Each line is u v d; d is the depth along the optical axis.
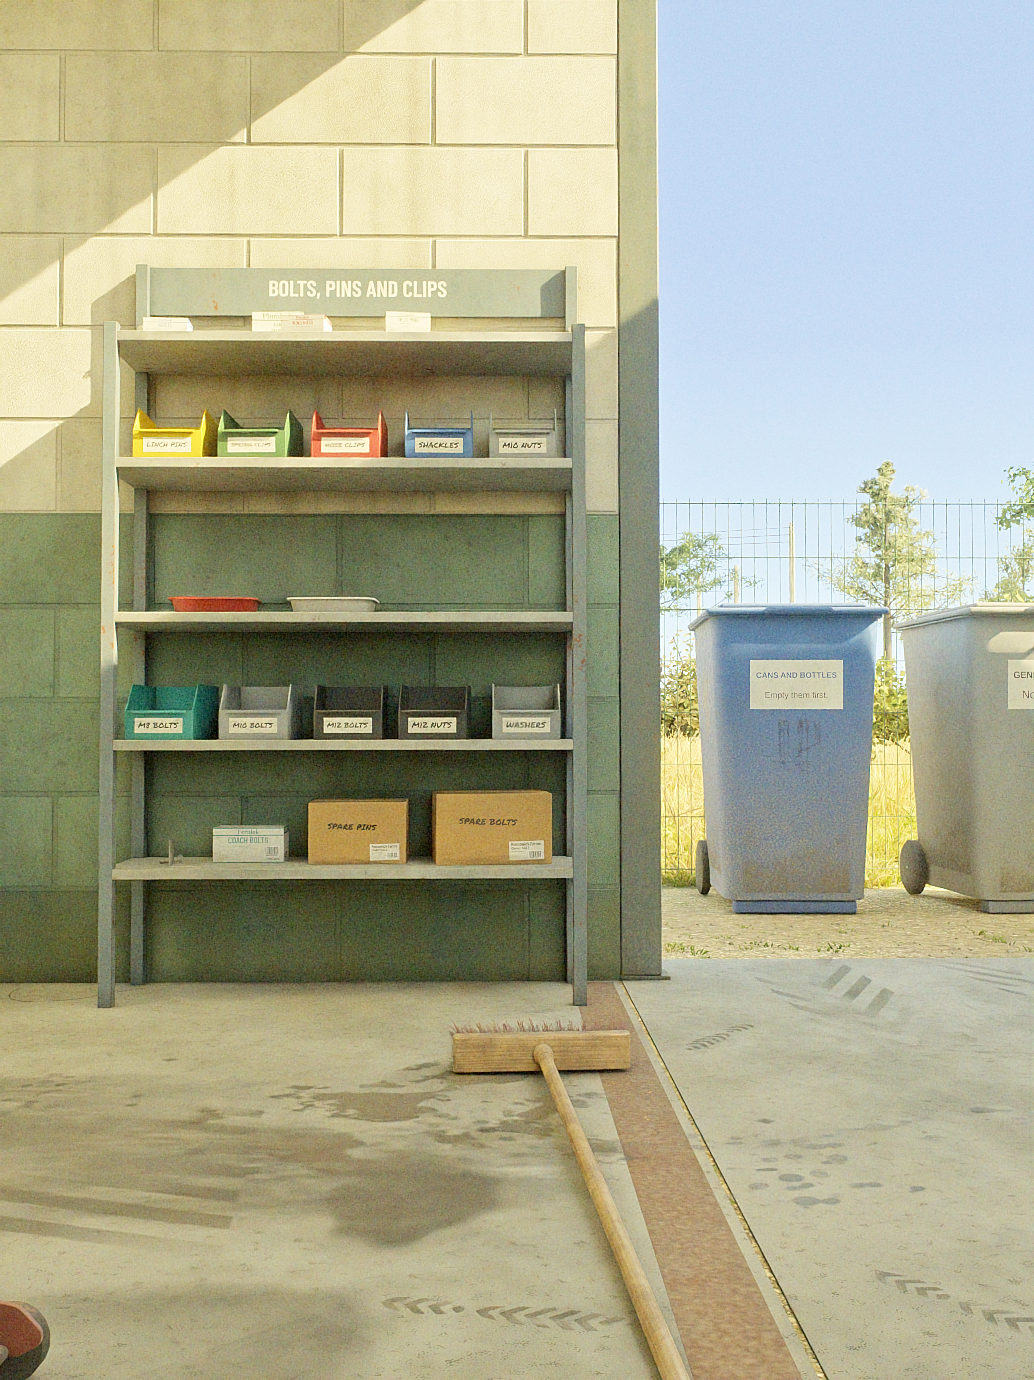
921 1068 2.402
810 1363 1.281
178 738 2.977
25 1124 2.065
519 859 3.040
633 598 3.283
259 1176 1.822
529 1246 1.573
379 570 3.275
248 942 3.242
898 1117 2.097
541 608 3.281
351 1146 1.947
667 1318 1.380
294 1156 1.901
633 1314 1.390
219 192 3.297
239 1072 2.379
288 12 3.314
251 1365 1.279
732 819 4.439
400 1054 2.510
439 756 3.264
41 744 3.248
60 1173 1.836
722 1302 1.418
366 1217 1.666
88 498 3.269
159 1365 1.279
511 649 3.274
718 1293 1.440
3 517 3.263
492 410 3.292
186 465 2.975
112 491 2.969
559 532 3.285
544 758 3.268
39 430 3.271
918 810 4.937
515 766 3.266
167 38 3.306
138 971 3.201
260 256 3.294
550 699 3.233
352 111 3.309
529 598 3.279
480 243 3.304
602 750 3.270
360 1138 1.992
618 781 3.269
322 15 3.315
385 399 3.288
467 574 3.278
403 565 3.276
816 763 4.421
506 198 3.309
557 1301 1.421
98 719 3.252
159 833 3.246
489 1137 1.996
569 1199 1.731
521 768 3.266
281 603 3.269
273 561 3.270
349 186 3.302
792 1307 1.406
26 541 3.262
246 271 3.275
